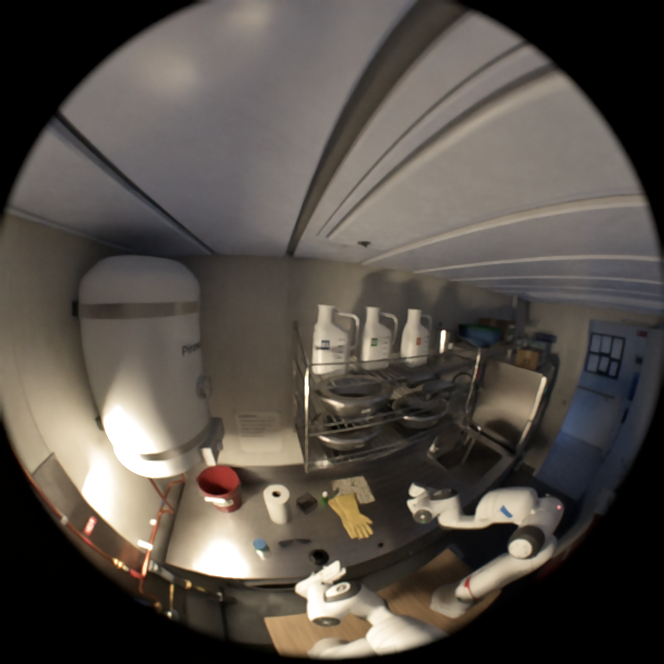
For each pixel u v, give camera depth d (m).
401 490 0.768
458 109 0.066
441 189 0.177
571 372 0.860
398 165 0.167
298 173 0.209
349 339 0.623
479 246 0.381
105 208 0.154
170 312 0.325
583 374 1.092
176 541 0.251
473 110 0.060
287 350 0.800
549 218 0.145
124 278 0.228
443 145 0.107
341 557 0.377
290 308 0.787
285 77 0.064
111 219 0.198
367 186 0.221
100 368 0.199
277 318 0.776
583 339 0.754
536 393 0.751
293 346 0.800
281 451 0.833
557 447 0.997
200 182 0.196
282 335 0.788
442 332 0.796
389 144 0.141
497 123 0.054
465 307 1.098
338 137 0.155
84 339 0.184
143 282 0.261
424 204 0.224
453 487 0.692
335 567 0.254
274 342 0.782
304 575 0.273
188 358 0.385
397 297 0.926
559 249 0.210
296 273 0.780
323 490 0.805
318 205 0.318
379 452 0.681
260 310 0.754
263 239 0.509
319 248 0.607
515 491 0.186
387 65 0.053
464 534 0.648
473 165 0.116
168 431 0.297
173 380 0.330
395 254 0.608
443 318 1.038
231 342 0.731
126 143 0.067
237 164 0.175
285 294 0.776
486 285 0.963
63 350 0.157
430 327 0.774
